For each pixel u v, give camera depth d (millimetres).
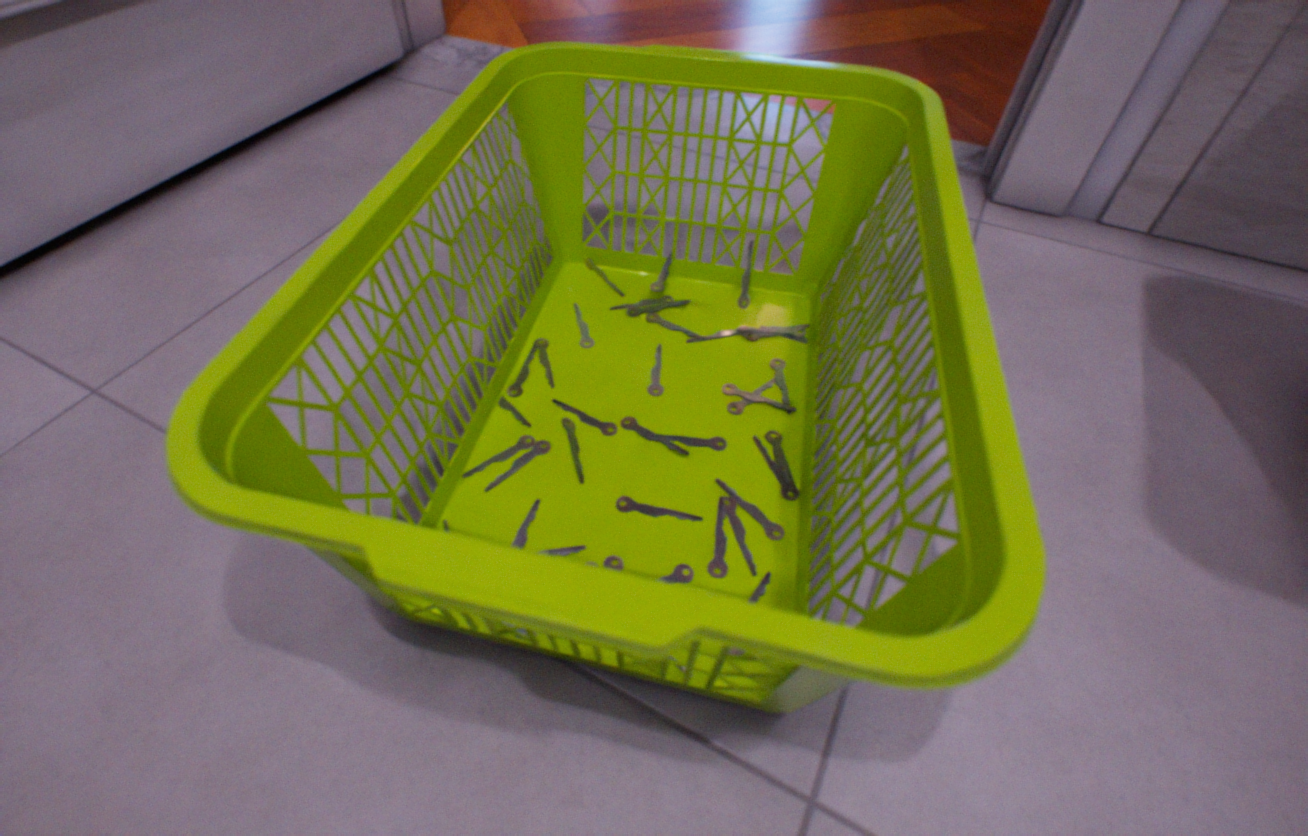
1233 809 332
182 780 347
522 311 603
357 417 518
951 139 817
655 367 544
